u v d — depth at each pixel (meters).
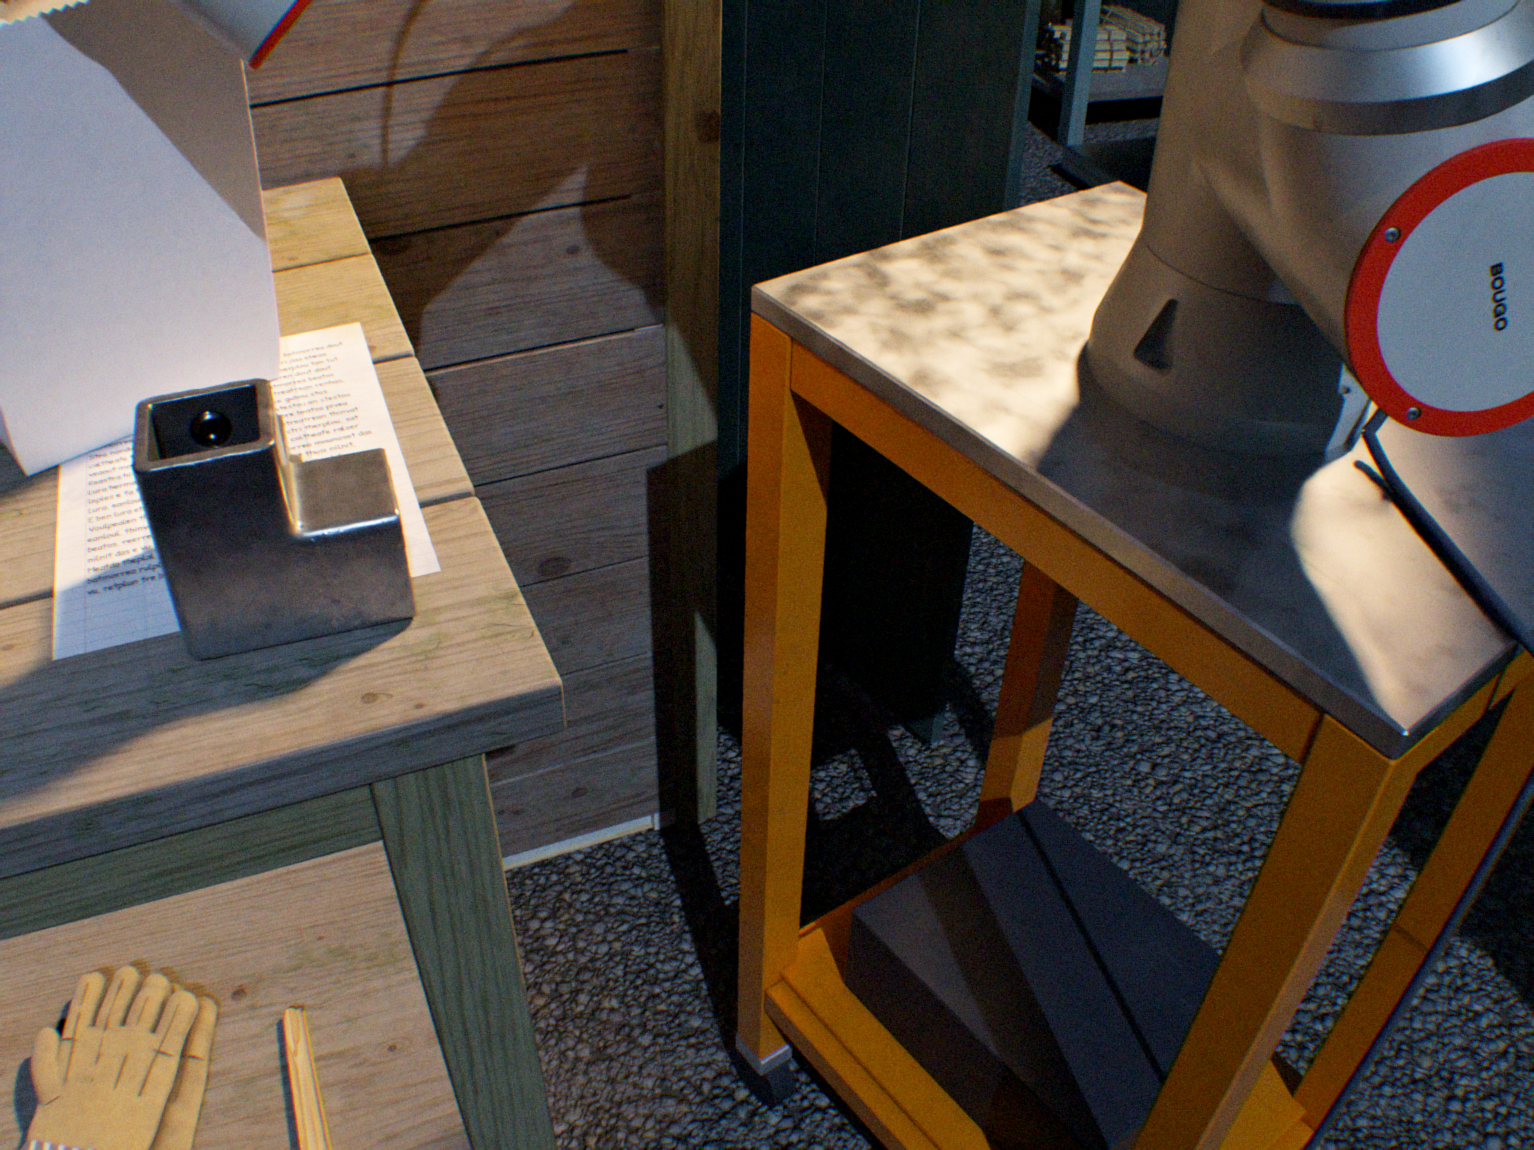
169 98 0.540
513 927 0.644
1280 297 0.587
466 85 0.923
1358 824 0.512
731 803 1.530
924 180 1.236
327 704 0.505
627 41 0.952
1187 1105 0.670
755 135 1.414
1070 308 0.728
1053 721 1.647
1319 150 0.423
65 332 0.579
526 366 1.081
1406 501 0.587
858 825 1.510
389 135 0.920
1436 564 0.559
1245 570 0.551
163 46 0.521
